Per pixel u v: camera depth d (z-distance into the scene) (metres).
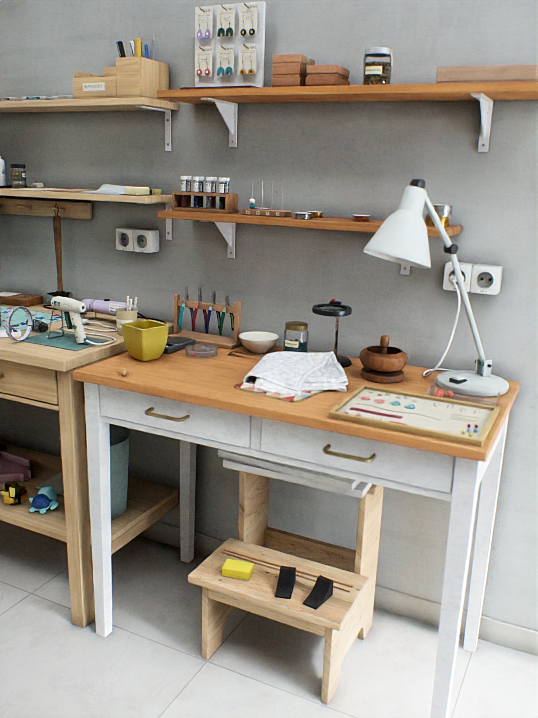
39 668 1.688
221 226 1.847
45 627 1.840
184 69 1.858
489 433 1.304
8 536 2.285
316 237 1.801
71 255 2.183
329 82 1.560
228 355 1.791
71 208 2.116
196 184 1.802
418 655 1.779
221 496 2.136
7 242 2.293
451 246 1.427
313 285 1.836
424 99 1.564
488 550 1.714
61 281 2.158
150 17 1.868
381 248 1.307
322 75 1.566
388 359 1.574
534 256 1.574
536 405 1.648
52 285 2.247
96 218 2.105
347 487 1.547
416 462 1.305
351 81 1.667
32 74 2.089
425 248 1.320
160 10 1.850
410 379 1.632
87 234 2.135
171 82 1.885
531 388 1.644
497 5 1.488
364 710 1.589
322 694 1.601
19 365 1.719
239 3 1.692
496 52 1.511
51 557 2.172
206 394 1.478
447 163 1.612
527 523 1.724
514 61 1.499
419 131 1.624
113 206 2.067
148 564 2.153
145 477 2.258
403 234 1.304
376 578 1.956
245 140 1.827
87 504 1.780
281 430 1.423
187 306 1.921
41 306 2.231
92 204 2.100
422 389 1.559
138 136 1.972
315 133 1.737
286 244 1.843
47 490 2.035
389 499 1.880
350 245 1.764
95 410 1.639
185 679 1.670
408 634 1.860
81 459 1.732
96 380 1.589
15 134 2.173
